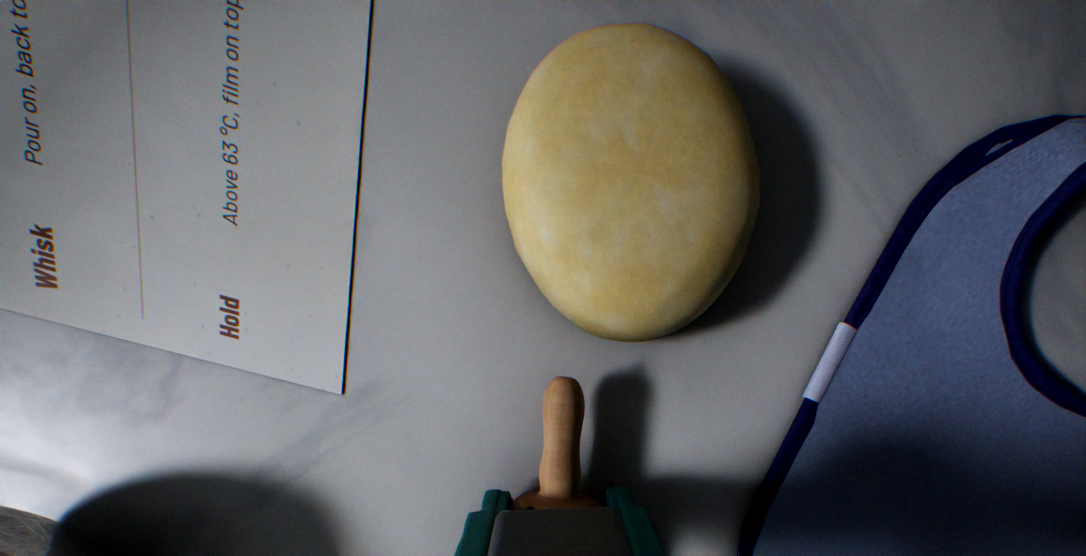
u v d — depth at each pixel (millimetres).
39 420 188
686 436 221
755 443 226
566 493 194
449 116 171
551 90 144
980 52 182
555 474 190
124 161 164
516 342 199
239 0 154
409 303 189
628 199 152
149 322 181
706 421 219
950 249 201
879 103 184
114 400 189
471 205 180
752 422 222
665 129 147
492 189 179
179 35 155
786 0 170
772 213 193
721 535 240
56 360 182
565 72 143
